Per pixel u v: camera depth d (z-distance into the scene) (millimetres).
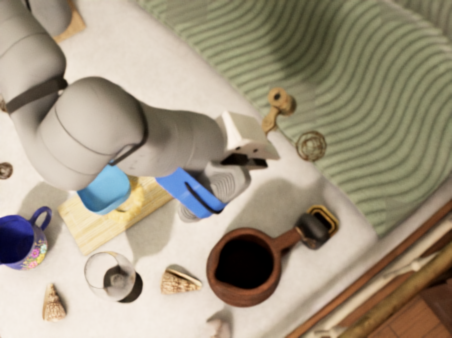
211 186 545
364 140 907
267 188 981
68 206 1097
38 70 466
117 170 1056
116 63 1108
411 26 877
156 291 1031
